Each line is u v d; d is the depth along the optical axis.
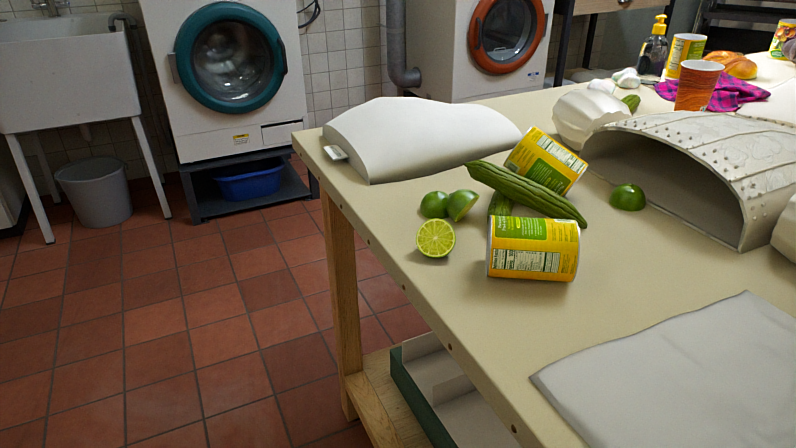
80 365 1.705
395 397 1.322
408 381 1.254
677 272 0.655
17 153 2.108
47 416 1.535
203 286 2.054
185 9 2.034
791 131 0.854
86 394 1.602
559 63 2.916
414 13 2.888
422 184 0.874
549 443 0.450
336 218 1.134
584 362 0.513
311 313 1.908
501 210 0.737
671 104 1.200
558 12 2.846
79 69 2.035
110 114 2.167
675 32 4.074
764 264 0.666
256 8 2.138
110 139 2.742
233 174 2.751
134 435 1.474
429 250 0.677
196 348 1.763
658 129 0.783
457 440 1.101
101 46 2.025
